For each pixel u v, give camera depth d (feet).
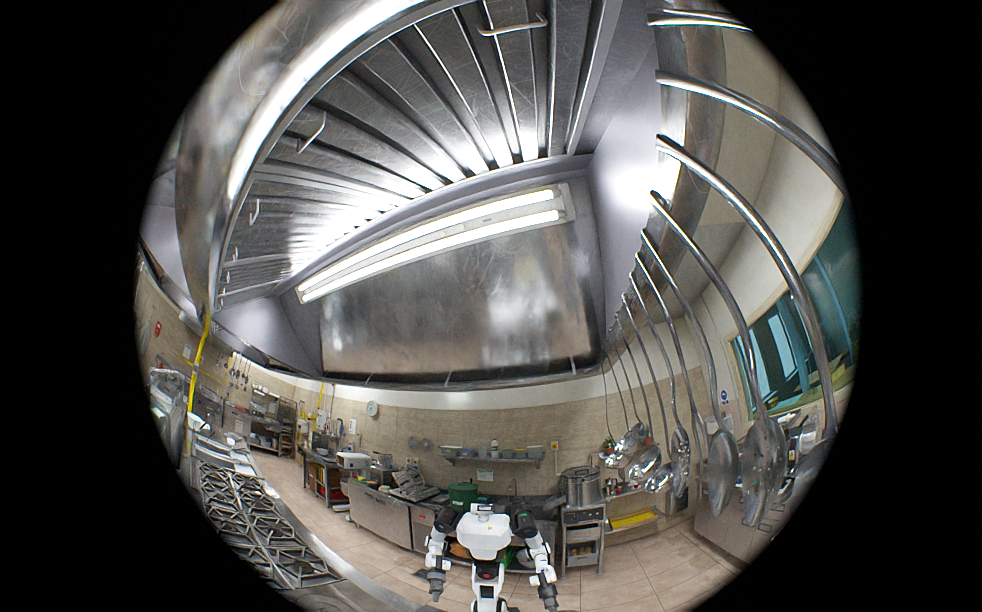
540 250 2.303
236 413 5.073
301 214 1.113
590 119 0.958
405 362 3.315
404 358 3.279
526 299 2.557
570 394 7.908
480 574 1.453
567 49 0.394
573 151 1.414
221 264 0.747
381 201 1.610
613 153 1.143
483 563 1.632
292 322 3.667
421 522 4.401
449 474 7.168
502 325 2.745
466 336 2.895
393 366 3.419
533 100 0.754
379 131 0.773
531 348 2.827
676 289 0.632
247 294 2.026
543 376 2.807
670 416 5.828
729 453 0.255
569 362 2.842
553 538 3.388
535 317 2.634
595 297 2.419
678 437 0.601
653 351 7.570
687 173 0.430
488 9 0.207
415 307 2.832
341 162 0.804
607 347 1.936
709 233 3.609
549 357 2.849
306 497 4.515
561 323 2.618
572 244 2.222
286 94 0.196
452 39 0.321
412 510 4.735
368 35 0.186
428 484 7.010
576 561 2.680
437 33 0.279
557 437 7.071
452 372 3.222
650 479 0.691
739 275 3.752
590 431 6.793
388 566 2.329
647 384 6.946
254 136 0.228
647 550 2.213
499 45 0.381
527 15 0.238
